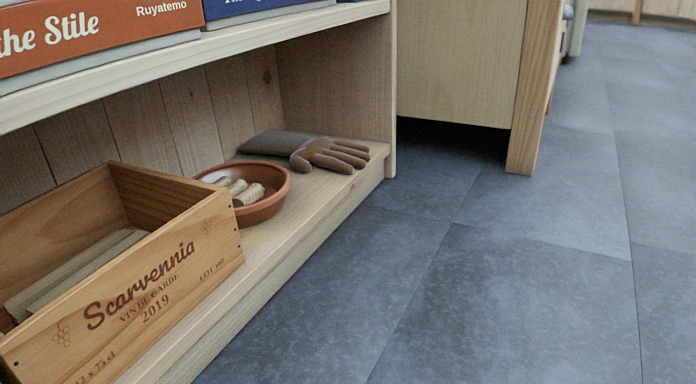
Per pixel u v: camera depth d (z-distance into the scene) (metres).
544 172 0.909
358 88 0.832
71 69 0.276
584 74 1.692
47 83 0.257
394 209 0.794
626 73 1.719
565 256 0.652
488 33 0.793
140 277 0.383
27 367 0.292
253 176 0.703
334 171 0.753
